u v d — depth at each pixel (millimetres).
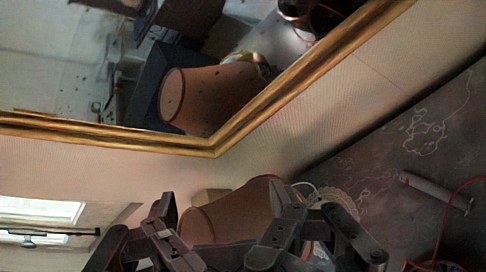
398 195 520
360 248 119
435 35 357
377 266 107
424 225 469
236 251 130
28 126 290
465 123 429
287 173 740
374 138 576
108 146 365
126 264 148
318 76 342
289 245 128
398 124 537
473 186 405
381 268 107
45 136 306
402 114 532
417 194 490
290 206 163
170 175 575
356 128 594
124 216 800
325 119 520
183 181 620
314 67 339
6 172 399
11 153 357
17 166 394
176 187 643
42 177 450
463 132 431
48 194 520
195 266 108
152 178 568
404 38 353
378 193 555
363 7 262
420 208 481
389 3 263
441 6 301
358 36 297
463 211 413
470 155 416
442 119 466
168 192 194
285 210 159
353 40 302
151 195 653
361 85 443
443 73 467
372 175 570
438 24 335
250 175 685
